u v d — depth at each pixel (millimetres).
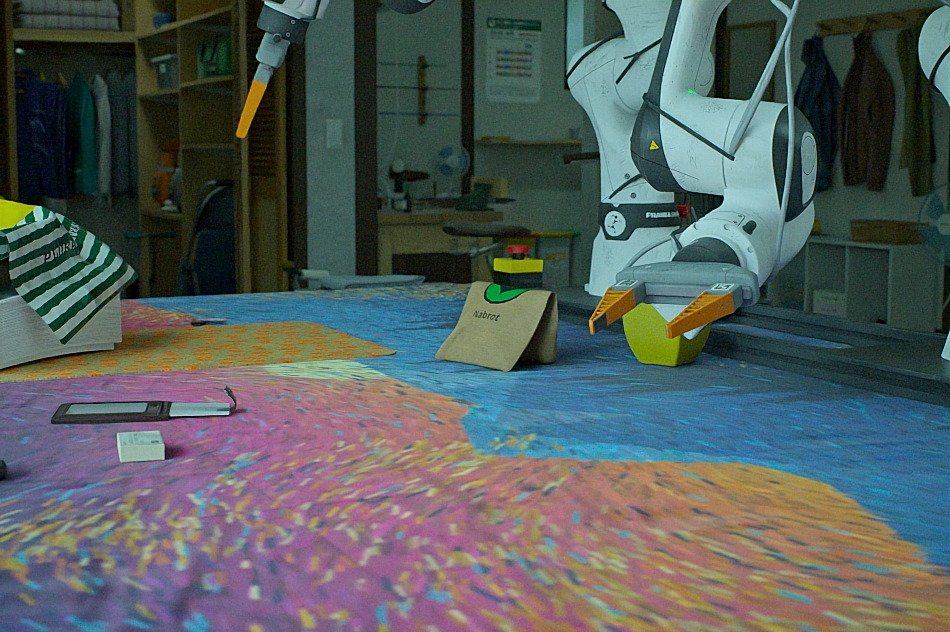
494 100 9203
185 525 925
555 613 751
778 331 1928
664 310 1347
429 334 1889
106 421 1270
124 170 7644
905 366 1385
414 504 983
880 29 6493
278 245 5636
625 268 1314
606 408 1350
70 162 7837
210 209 6448
